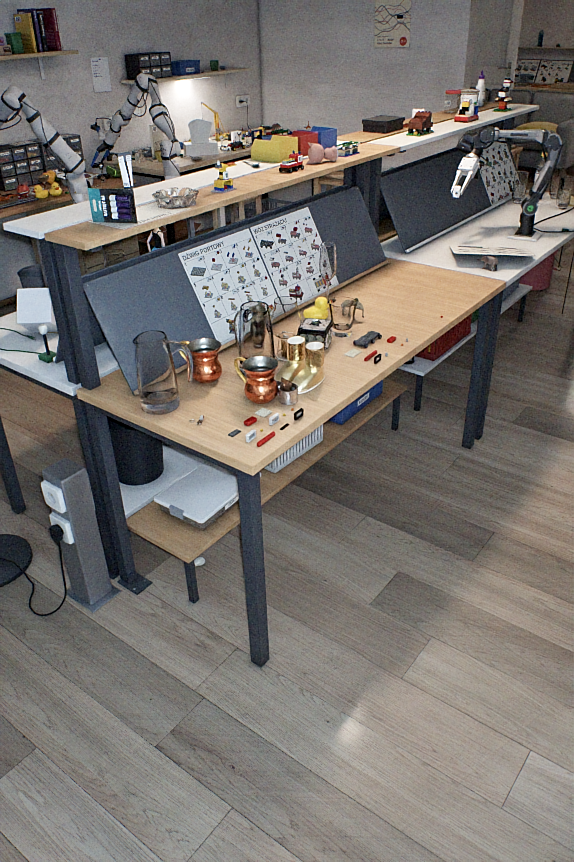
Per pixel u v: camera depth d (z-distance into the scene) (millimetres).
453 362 3660
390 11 4886
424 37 4824
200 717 1861
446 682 1939
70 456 2970
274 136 2459
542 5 8731
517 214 3396
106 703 1904
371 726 1826
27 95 4205
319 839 1575
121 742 1800
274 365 1814
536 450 2931
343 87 5369
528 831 1576
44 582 2316
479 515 2569
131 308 1902
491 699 1887
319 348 1864
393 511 2601
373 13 4968
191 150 4799
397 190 2904
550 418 3151
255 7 5482
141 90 3897
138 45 4727
